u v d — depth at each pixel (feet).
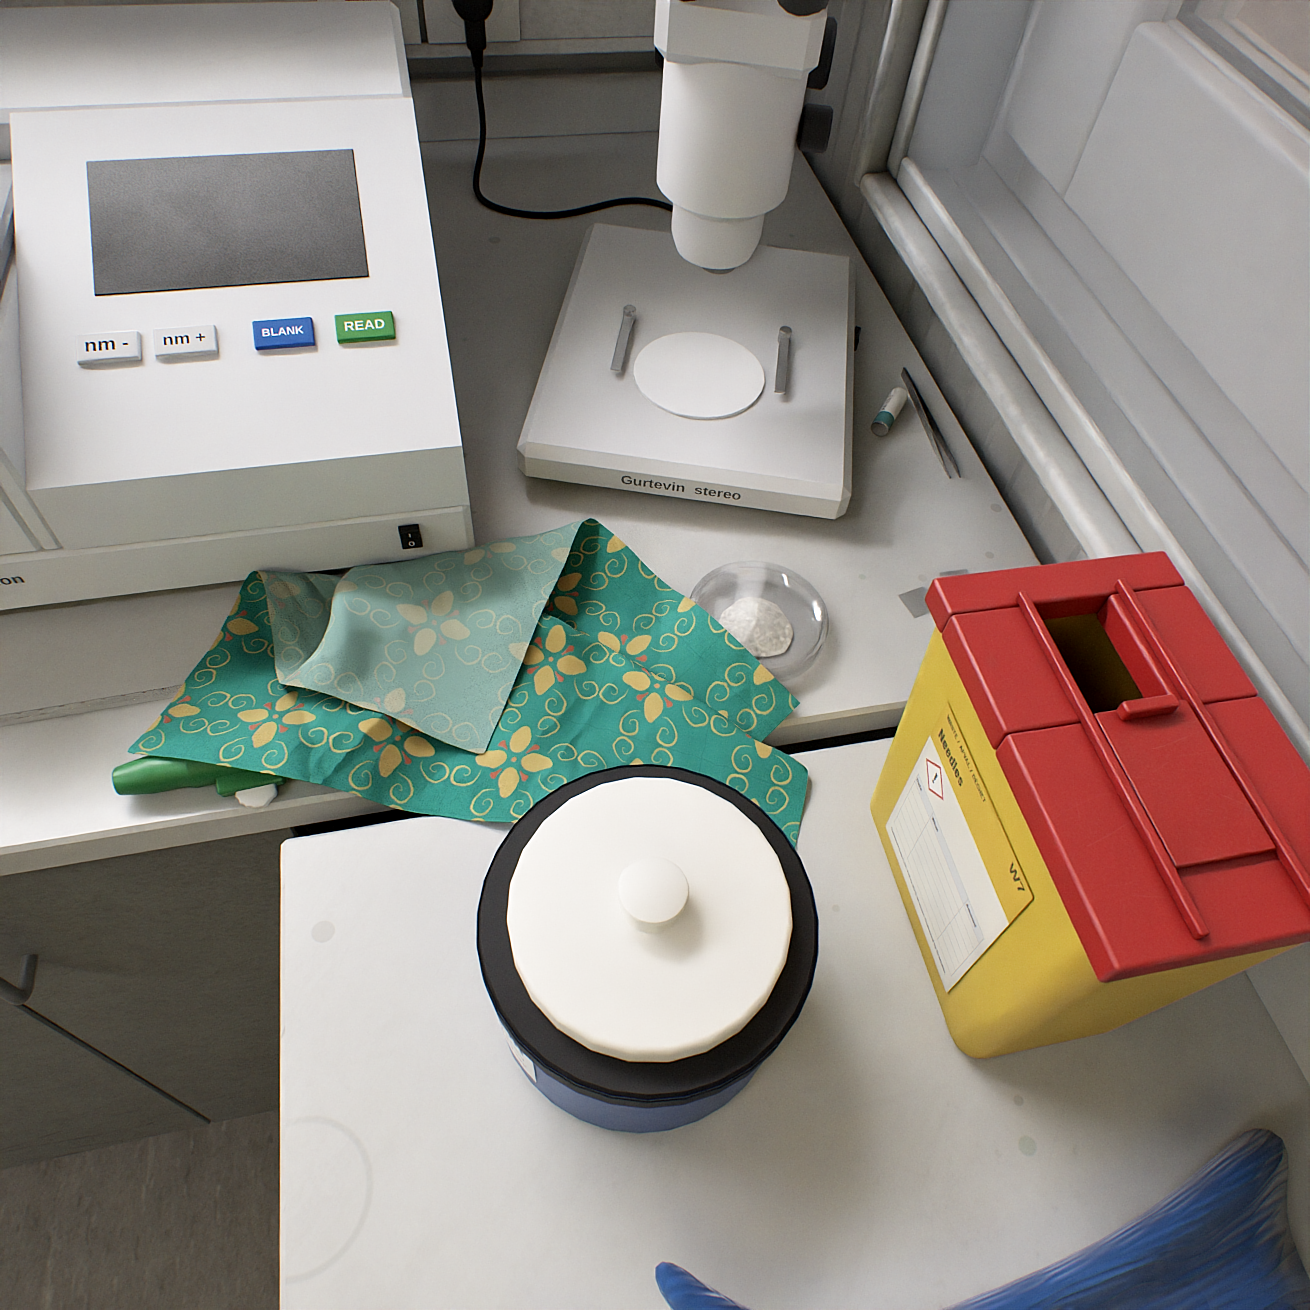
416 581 2.005
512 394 2.531
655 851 1.444
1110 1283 1.381
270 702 1.877
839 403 2.397
